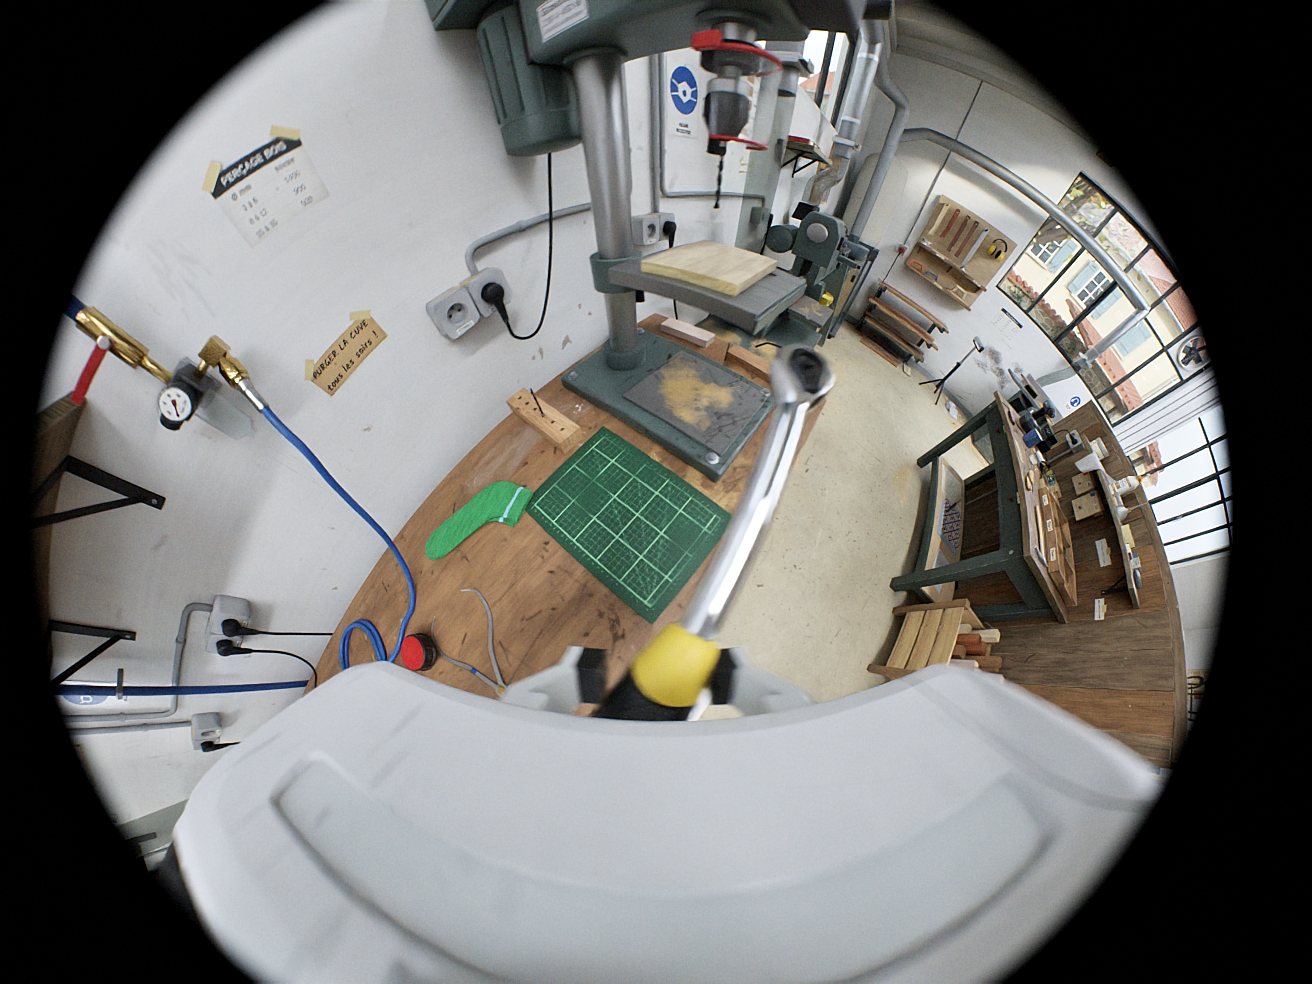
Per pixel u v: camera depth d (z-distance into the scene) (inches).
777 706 2.16
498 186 7.81
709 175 14.94
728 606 3.41
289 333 5.21
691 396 18.43
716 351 22.57
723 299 7.99
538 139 4.74
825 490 52.11
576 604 15.38
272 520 8.70
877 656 38.05
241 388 3.50
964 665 19.14
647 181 12.99
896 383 65.60
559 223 12.79
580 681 3.32
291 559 10.91
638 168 11.39
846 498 51.09
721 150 4.03
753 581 46.74
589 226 14.49
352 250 5.22
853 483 52.28
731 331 33.57
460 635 14.86
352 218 3.94
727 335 33.12
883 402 61.78
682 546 16.13
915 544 45.34
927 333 52.97
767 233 27.38
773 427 3.84
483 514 17.11
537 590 15.78
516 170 7.44
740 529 3.56
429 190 5.56
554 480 18.24
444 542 16.57
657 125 7.58
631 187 12.46
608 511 17.20
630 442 19.08
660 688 3.06
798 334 33.70
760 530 3.50
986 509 33.25
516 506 17.07
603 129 4.23
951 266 27.29
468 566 16.53
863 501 50.50
